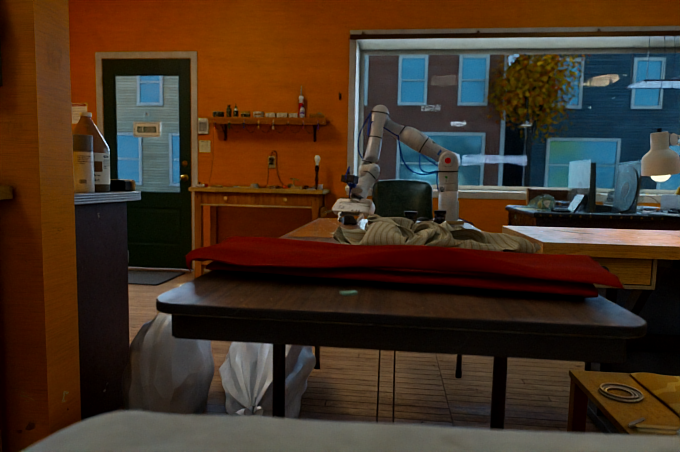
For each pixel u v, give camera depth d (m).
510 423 1.926
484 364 2.549
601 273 0.853
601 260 1.493
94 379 1.815
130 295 3.869
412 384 2.278
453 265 0.890
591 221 3.085
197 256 1.003
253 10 4.650
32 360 1.358
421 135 2.394
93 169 1.731
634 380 1.152
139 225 4.979
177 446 0.449
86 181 1.707
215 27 4.704
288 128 4.498
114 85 4.874
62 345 1.417
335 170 4.706
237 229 4.868
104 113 4.907
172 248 4.961
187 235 4.931
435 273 0.912
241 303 0.776
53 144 1.353
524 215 3.418
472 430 0.494
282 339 0.778
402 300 0.818
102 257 1.841
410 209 3.978
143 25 4.779
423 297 0.842
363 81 5.031
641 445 0.468
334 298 0.822
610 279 0.822
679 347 1.899
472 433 0.484
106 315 1.879
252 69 4.703
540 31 4.382
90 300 1.775
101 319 1.847
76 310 1.475
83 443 0.457
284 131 4.725
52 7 1.332
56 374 1.395
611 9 4.307
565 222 3.103
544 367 2.525
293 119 4.500
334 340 0.768
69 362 1.450
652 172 1.613
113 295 1.922
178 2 4.721
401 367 2.484
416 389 2.223
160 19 4.756
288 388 1.689
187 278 4.569
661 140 1.602
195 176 4.857
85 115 1.816
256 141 4.764
